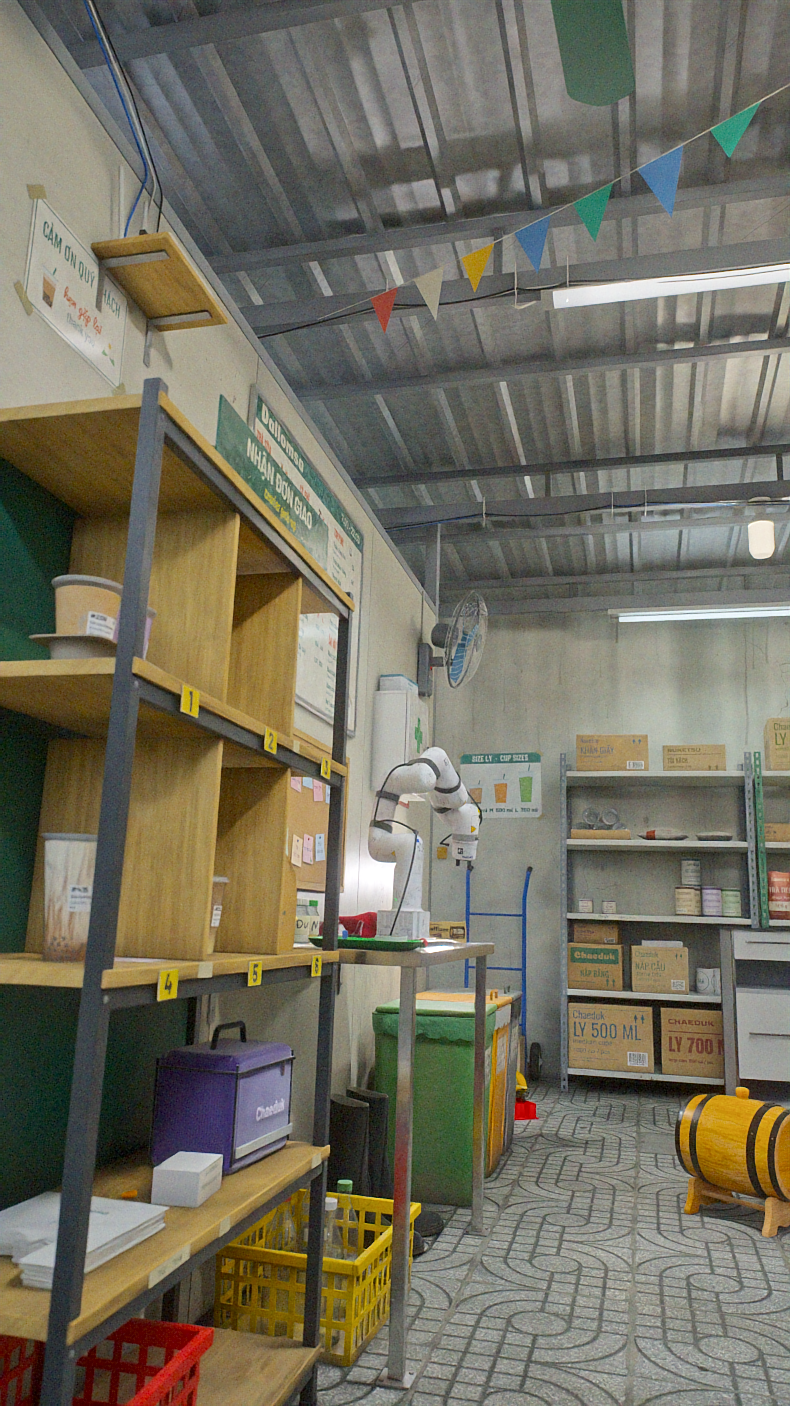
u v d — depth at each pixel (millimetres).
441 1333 2085
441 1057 3094
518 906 5789
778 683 5710
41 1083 1484
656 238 2952
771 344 3371
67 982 1110
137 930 1414
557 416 3974
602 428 4051
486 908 5832
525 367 3583
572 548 5290
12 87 1512
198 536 1537
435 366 3661
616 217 2791
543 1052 5572
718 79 2393
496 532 5048
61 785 1498
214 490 1454
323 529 1916
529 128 2547
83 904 1237
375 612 3531
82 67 2374
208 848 1415
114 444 1374
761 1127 2904
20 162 1528
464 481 4532
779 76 2392
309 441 2856
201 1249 1333
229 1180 1589
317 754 1836
